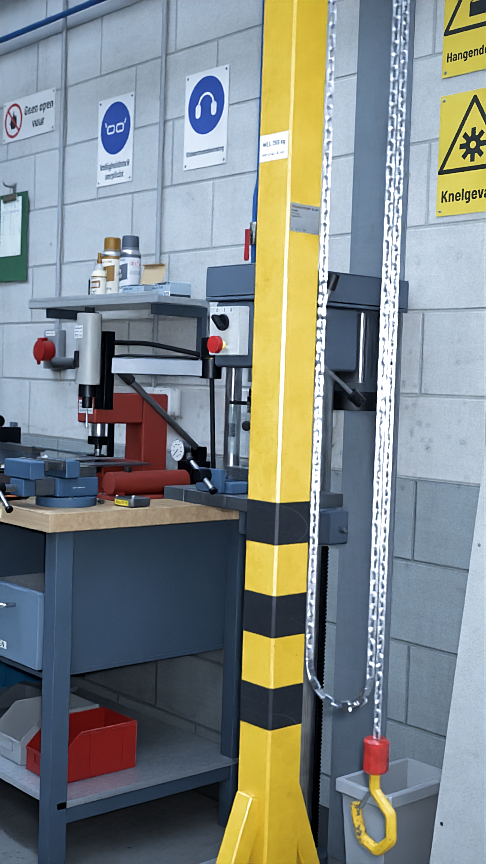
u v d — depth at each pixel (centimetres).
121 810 318.2
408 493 272.2
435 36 265.2
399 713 274.8
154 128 348.2
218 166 325.2
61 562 266.4
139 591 288.6
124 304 326.6
